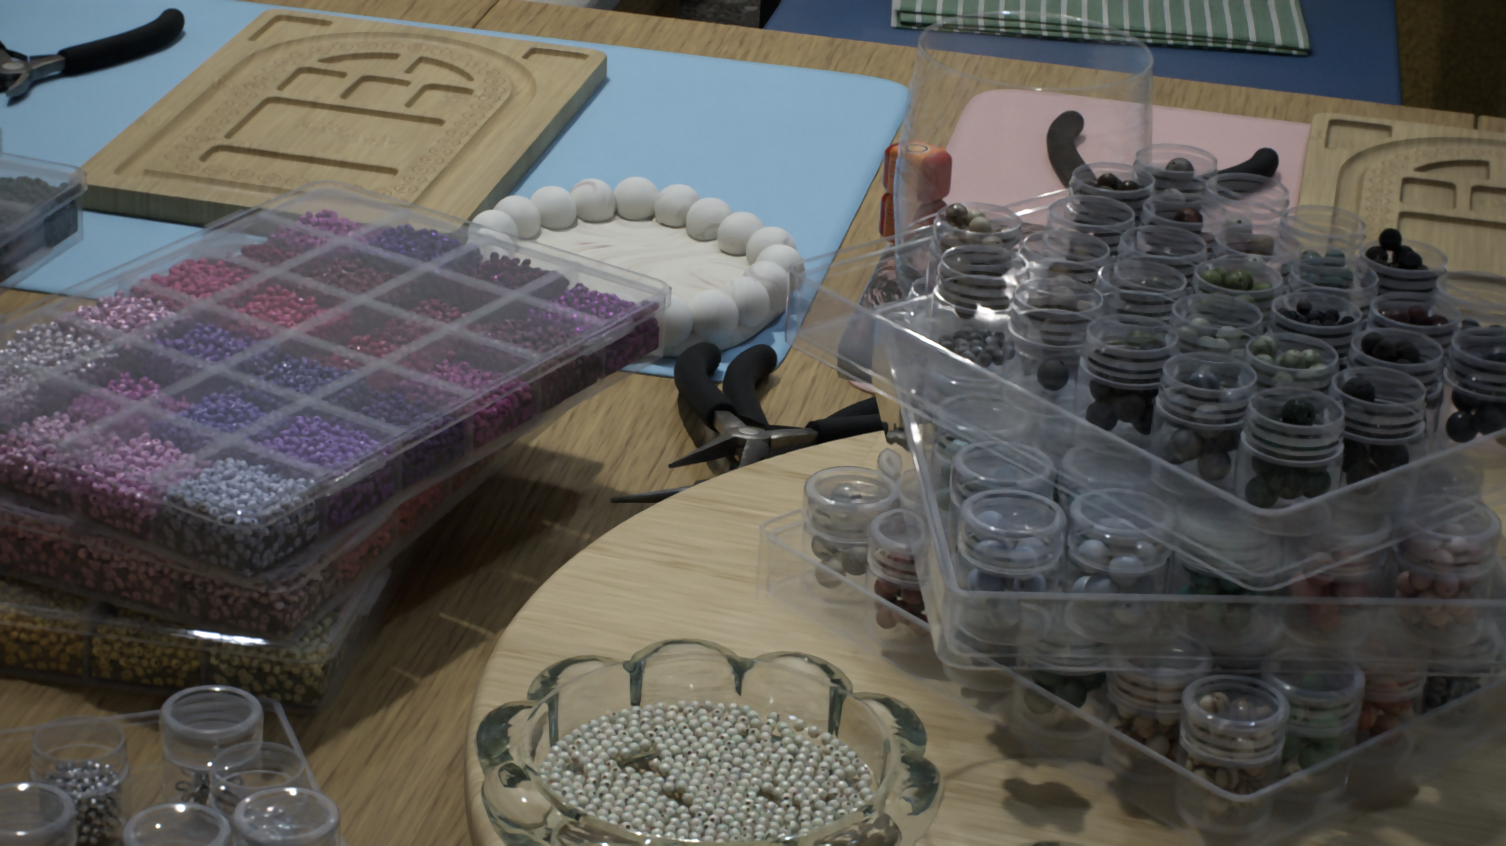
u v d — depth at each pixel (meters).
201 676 0.909
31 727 0.891
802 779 0.802
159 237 1.185
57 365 0.947
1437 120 1.361
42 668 0.914
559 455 1.051
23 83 1.295
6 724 0.892
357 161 1.231
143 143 1.236
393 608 0.959
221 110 1.269
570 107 1.302
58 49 1.349
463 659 0.935
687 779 0.799
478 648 0.941
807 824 0.783
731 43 1.400
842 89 1.354
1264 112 1.359
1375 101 2.264
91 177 1.204
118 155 1.224
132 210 1.199
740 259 1.175
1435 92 2.836
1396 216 1.235
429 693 0.918
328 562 0.917
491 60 1.342
